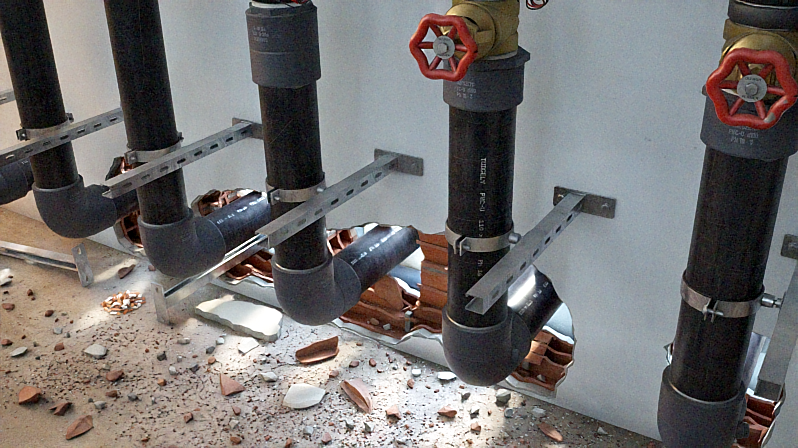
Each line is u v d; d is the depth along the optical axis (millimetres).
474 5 1135
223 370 1835
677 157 1347
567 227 1517
